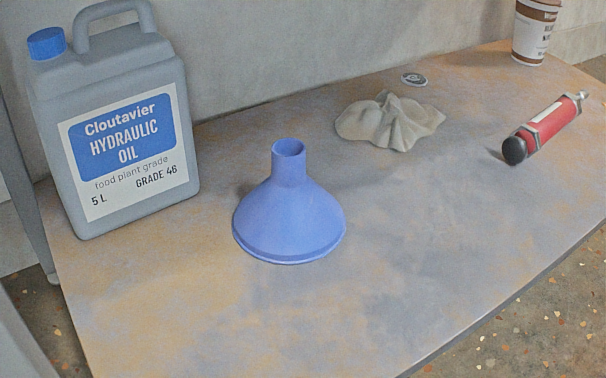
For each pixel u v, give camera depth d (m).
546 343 0.729
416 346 0.518
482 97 0.947
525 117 0.893
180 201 0.705
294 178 0.598
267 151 0.798
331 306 0.563
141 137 0.599
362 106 0.831
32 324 0.760
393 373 0.492
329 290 0.582
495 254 0.620
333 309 0.560
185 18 0.775
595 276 0.834
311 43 0.941
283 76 0.951
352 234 0.654
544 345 0.726
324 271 0.605
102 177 0.594
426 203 0.700
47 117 0.510
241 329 0.539
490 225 0.663
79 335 0.523
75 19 0.526
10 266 0.834
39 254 0.777
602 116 0.912
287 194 0.606
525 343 0.733
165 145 0.627
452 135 0.837
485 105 0.922
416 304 0.563
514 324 0.764
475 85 0.987
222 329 0.538
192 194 0.699
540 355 0.712
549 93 0.977
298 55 0.941
